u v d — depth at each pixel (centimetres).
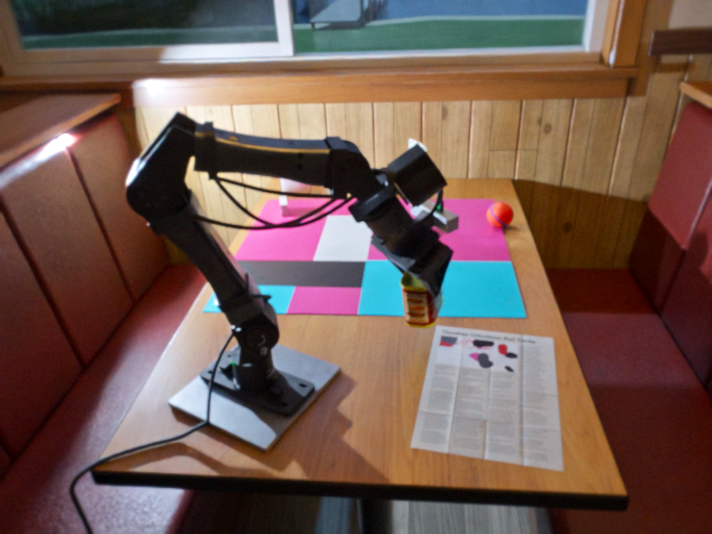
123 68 169.2
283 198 151.3
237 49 164.0
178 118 72.1
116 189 161.6
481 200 153.4
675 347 142.1
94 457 118.9
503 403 87.1
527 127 160.3
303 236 139.0
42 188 131.8
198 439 83.4
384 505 117.7
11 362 118.1
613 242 176.0
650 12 142.8
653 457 113.0
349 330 105.1
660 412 123.4
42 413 125.5
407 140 165.3
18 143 123.8
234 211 182.3
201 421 86.2
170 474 78.2
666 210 153.1
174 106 166.3
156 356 147.5
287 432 83.8
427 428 83.4
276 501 160.4
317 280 120.7
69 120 140.7
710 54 146.5
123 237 162.9
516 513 154.0
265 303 86.8
